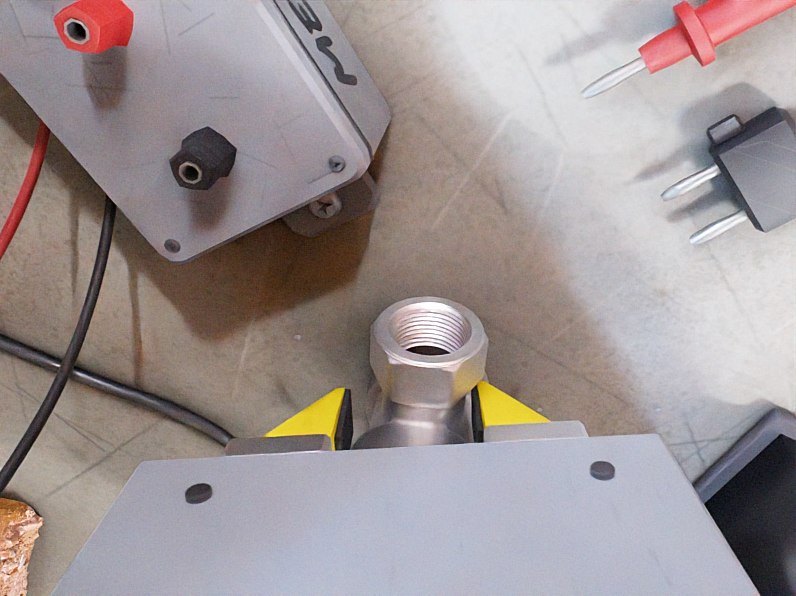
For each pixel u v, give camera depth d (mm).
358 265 251
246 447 193
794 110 210
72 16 159
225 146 184
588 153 222
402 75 214
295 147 185
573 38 205
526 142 222
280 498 163
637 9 199
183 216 199
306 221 239
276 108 180
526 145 223
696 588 133
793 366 258
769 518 255
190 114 182
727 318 250
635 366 264
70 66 178
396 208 238
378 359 223
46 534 348
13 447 316
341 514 157
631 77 209
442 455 179
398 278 253
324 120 180
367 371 276
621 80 198
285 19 177
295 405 289
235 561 143
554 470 171
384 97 219
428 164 229
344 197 233
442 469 173
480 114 219
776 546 248
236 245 251
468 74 213
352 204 234
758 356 257
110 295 267
